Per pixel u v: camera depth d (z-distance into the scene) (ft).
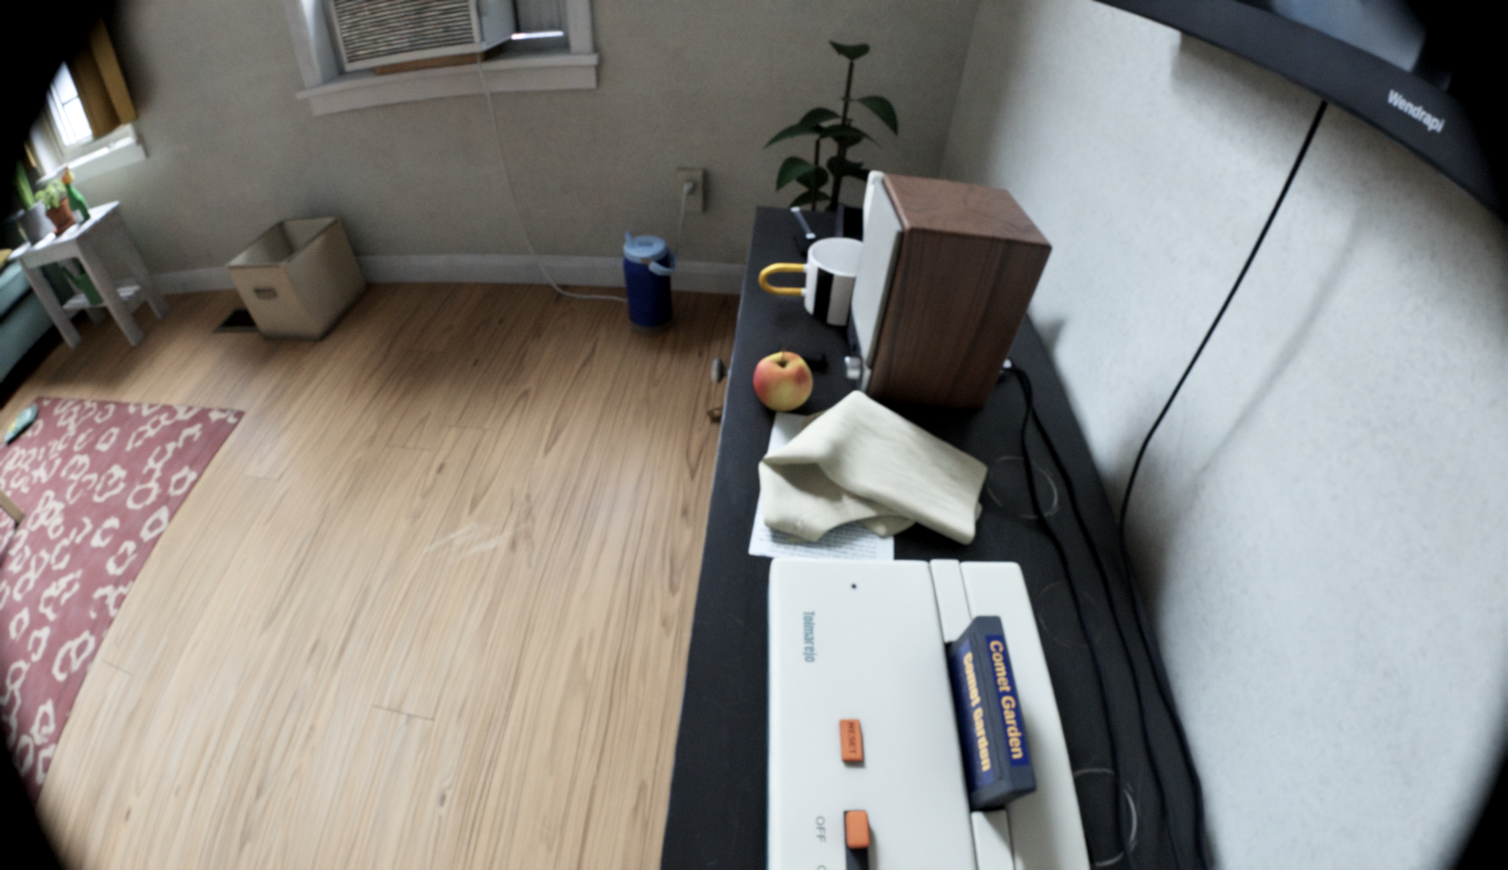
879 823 0.977
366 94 3.958
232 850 2.064
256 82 3.740
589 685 2.960
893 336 1.755
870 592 1.307
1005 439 1.939
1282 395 1.148
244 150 4.250
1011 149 2.947
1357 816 0.735
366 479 3.767
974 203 1.637
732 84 4.030
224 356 4.659
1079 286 2.231
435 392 4.396
